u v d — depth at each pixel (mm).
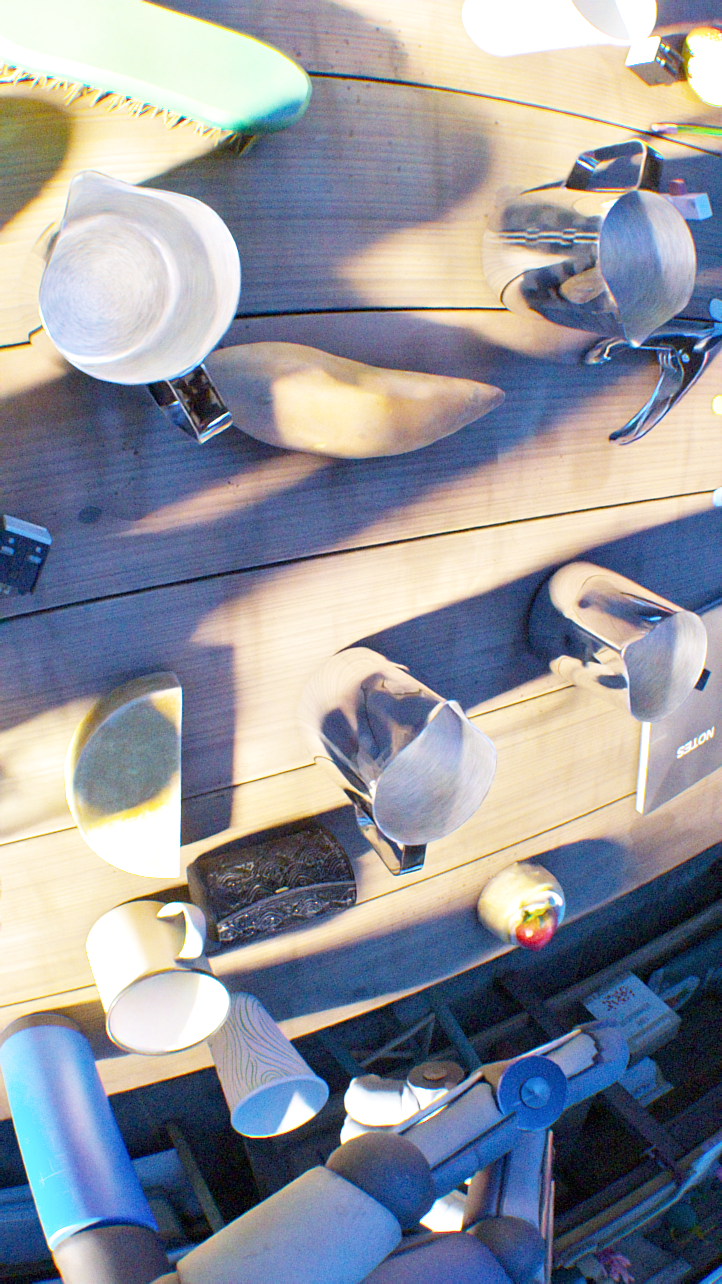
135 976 468
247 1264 100
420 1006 2081
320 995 659
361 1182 118
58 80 321
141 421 419
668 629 570
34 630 434
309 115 387
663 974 2253
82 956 532
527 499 555
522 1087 136
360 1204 112
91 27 278
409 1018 2083
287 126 344
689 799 809
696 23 460
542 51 424
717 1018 2531
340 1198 113
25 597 425
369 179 418
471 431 514
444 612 559
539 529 570
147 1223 394
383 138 410
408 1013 2070
